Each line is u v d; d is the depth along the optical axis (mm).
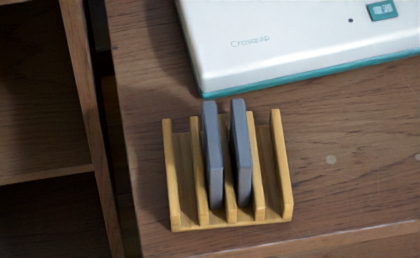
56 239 1424
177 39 1033
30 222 1436
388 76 1013
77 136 1153
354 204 950
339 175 964
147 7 1051
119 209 1462
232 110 903
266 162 963
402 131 985
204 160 964
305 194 955
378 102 1000
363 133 984
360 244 1125
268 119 991
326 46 972
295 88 1007
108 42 1505
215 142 888
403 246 1124
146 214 946
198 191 919
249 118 953
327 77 1013
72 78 1187
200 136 976
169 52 1026
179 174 957
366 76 1013
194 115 993
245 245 931
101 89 1477
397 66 1018
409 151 975
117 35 1035
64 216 1440
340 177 963
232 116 903
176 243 932
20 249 1418
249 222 936
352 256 1119
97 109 1047
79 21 920
